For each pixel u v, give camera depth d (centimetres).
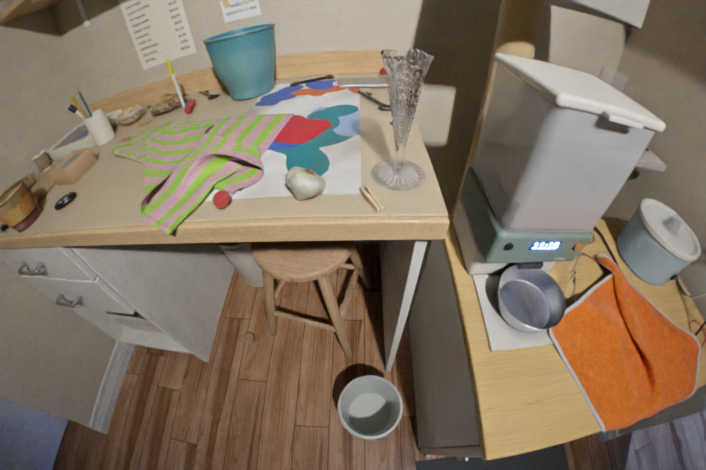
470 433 36.8
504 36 43.8
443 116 82.4
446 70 70.6
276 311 89.8
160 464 67.1
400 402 69.7
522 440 30.8
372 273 118.8
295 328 103.0
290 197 34.7
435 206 32.9
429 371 67.1
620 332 37.4
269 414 82.0
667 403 28.6
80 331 69.9
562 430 30.6
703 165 37.3
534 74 24.6
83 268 43.7
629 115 20.6
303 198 33.3
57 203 37.3
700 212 39.8
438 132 87.0
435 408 58.8
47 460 53.9
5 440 40.0
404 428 78.6
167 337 89.4
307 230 32.6
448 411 49.0
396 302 61.4
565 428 30.7
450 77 72.1
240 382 89.0
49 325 57.3
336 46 66.3
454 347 48.5
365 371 91.8
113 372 81.7
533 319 42.3
